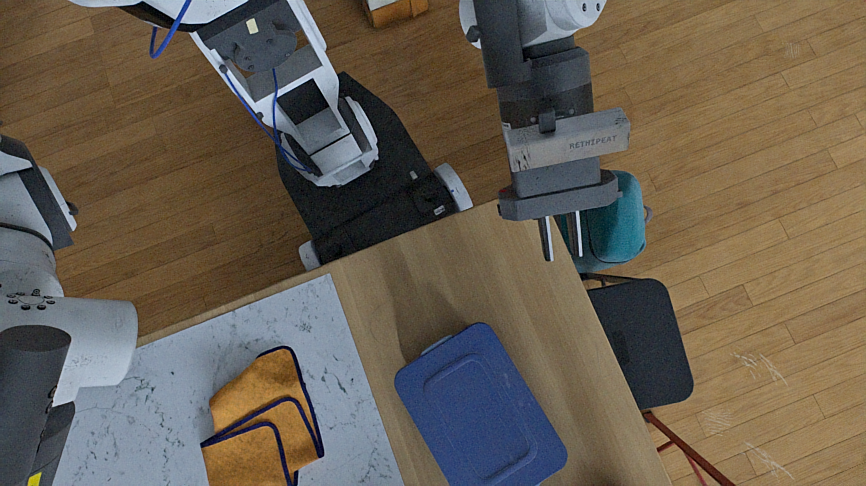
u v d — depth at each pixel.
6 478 0.267
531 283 0.673
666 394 0.901
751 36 1.696
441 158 1.662
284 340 0.672
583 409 0.642
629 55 1.701
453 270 0.680
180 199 1.673
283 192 1.663
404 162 1.488
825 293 1.538
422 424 0.575
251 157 1.689
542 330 0.662
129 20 1.800
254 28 0.628
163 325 1.600
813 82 1.659
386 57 1.735
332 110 0.861
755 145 1.628
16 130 1.741
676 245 1.581
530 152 0.340
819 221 1.577
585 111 0.401
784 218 1.583
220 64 0.695
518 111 0.404
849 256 1.554
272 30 0.656
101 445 0.657
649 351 0.915
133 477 0.648
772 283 1.549
